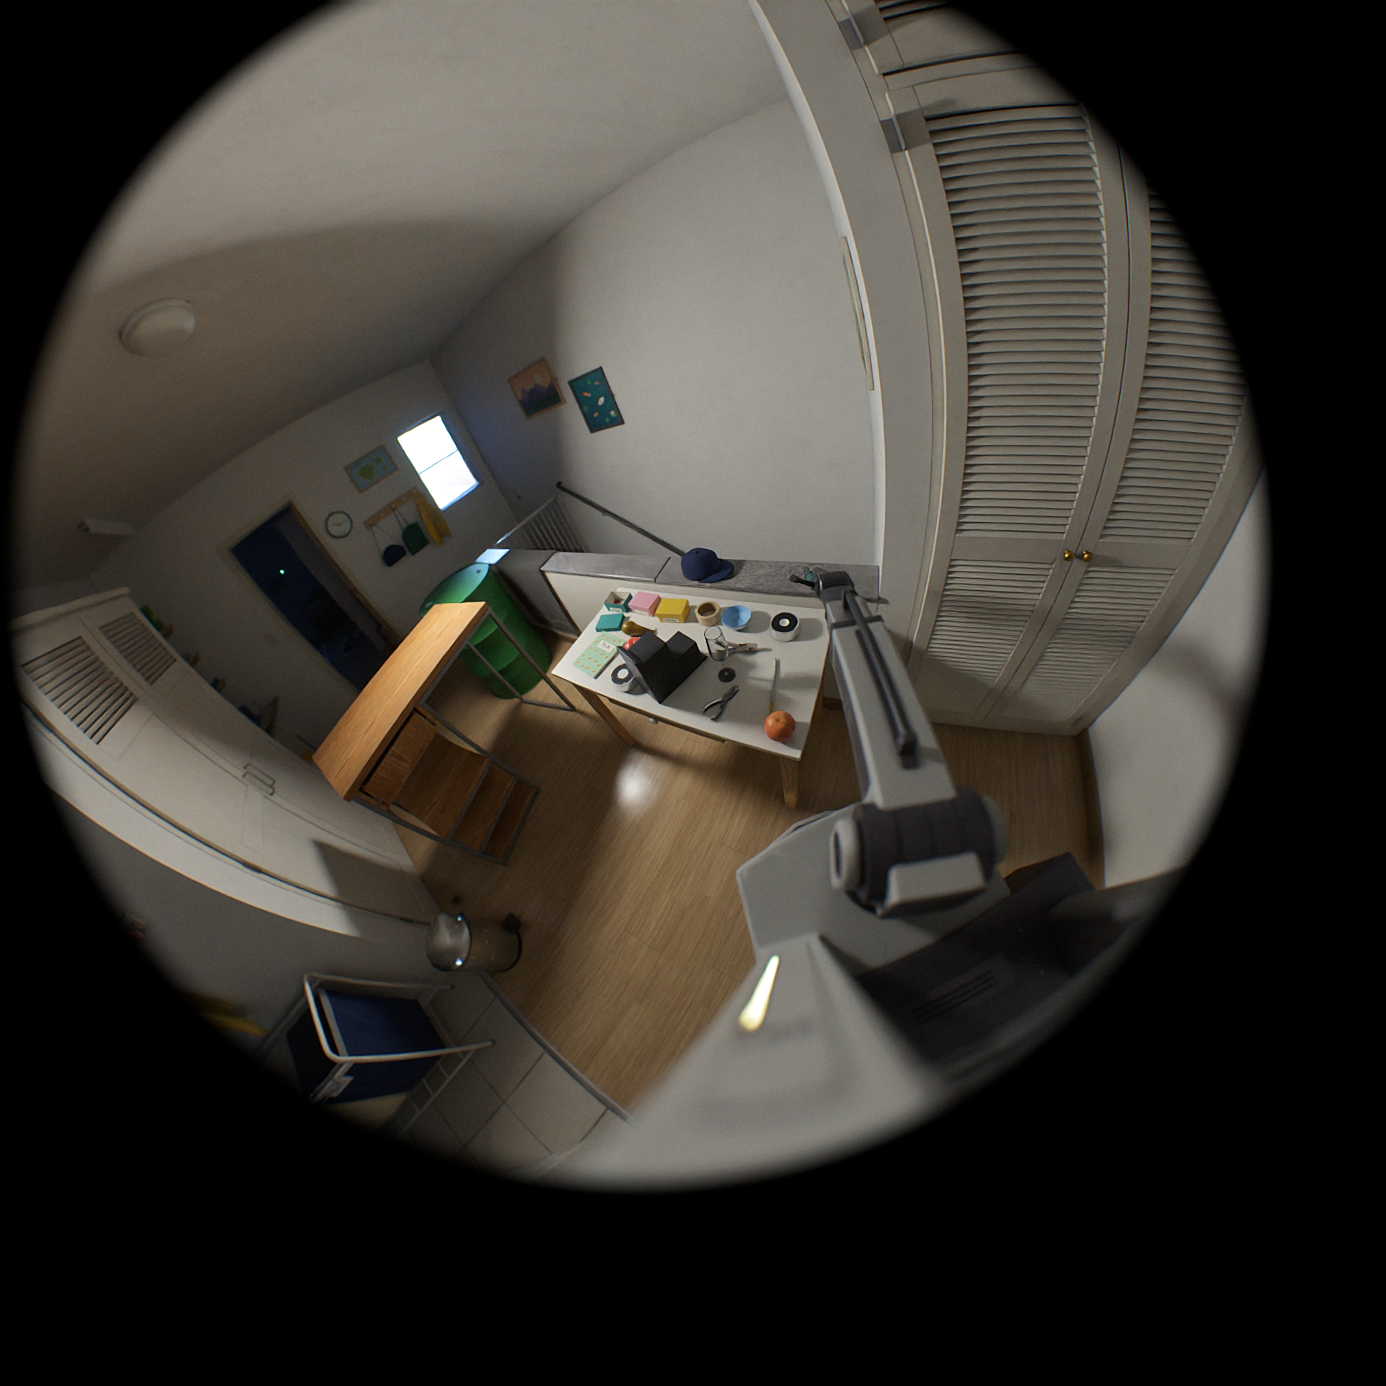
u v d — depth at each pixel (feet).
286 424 6.373
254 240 1.459
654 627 4.417
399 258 3.519
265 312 2.511
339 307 3.709
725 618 3.987
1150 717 1.135
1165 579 1.018
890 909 0.578
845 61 0.652
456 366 9.311
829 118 0.980
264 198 1.145
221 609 5.301
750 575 4.230
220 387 2.973
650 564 5.314
